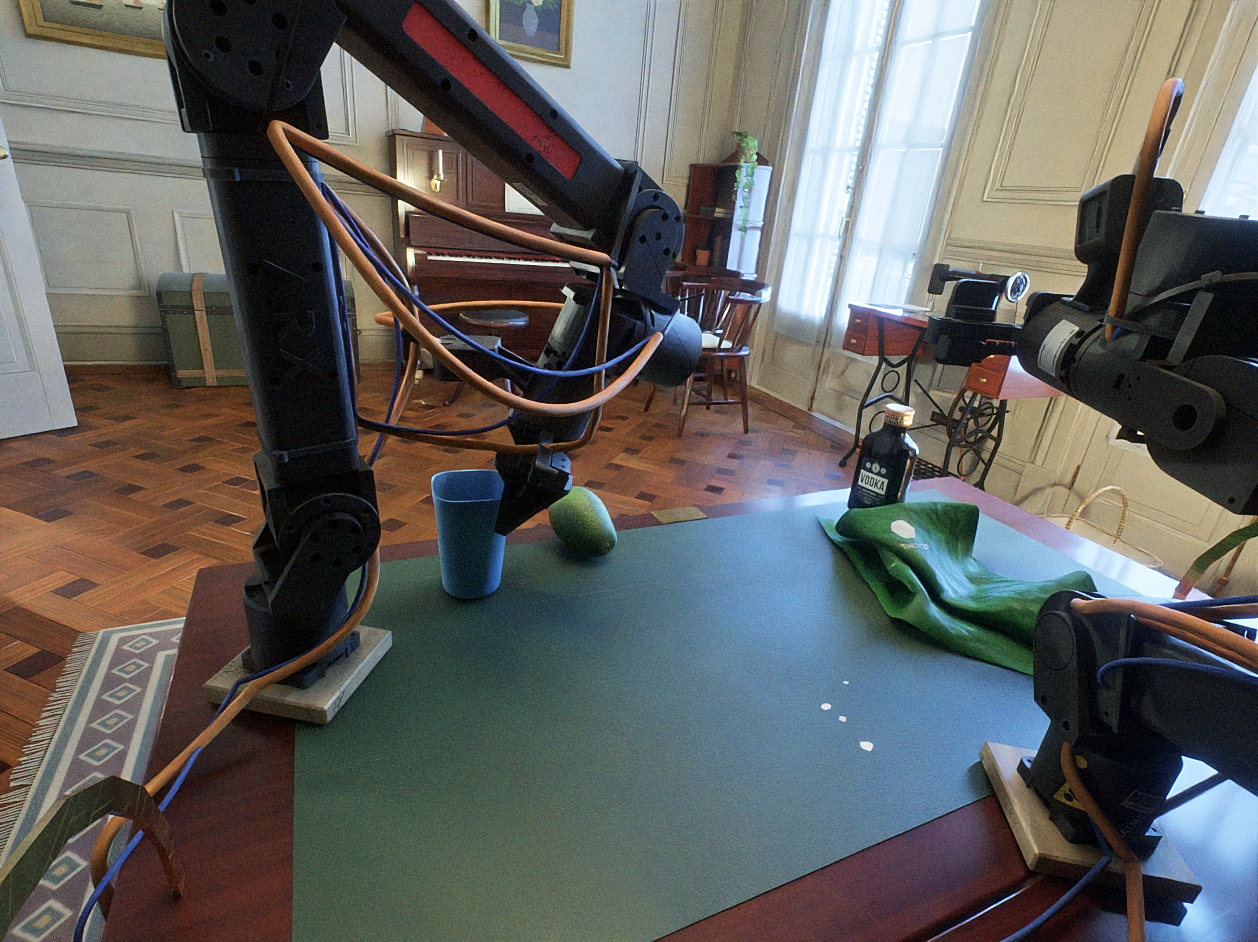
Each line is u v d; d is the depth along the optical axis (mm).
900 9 3226
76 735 1296
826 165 4063
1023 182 2706
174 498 2246
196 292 3184
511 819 370
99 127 3215
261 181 323
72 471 2362
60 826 195
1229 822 418
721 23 4256
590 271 485
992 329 451
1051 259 2613
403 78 352
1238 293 322
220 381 3380
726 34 4311
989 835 392
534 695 463
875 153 3428
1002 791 409
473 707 447
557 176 410
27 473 2316
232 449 2677
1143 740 353
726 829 377
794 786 410
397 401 486
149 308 3576
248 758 393
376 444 471
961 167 2922
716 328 3858
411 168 3505
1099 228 394
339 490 403
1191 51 2150
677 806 388
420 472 2640
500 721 437
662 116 4340
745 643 542
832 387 3889
